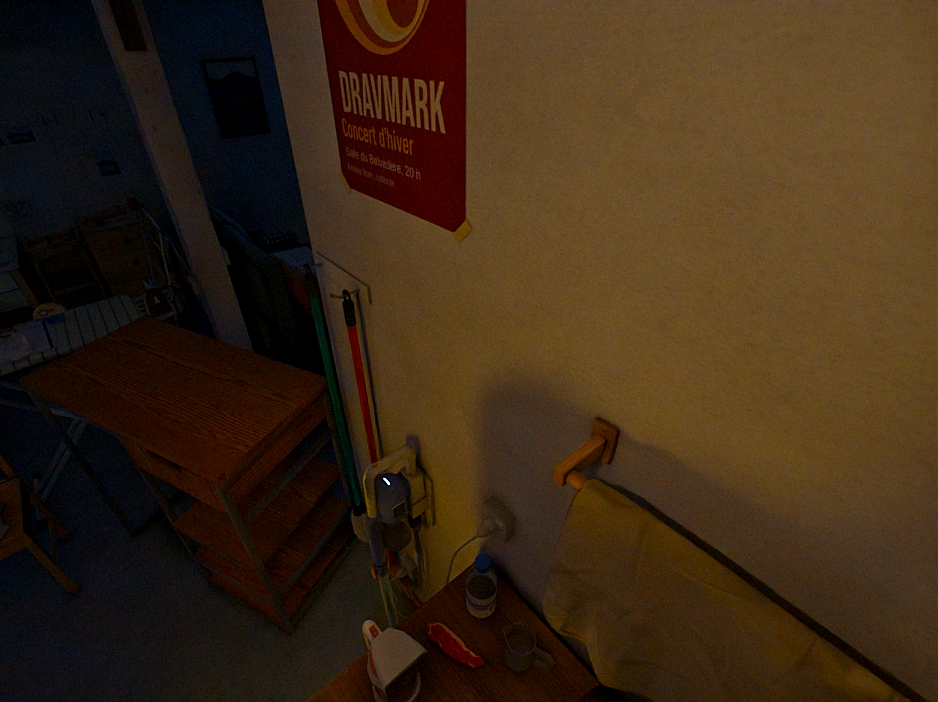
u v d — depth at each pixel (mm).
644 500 680
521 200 643
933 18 298
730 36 389
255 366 1710
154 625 1899
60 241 3521
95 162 3588
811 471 476
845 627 512
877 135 343
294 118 1099
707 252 473
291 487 1881
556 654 994
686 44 416
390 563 1840
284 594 1748
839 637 522
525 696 932
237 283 3067
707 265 478
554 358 715
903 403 394
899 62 320
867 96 339
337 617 1917
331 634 1864
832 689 424
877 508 441
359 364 1263
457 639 1011
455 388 993
